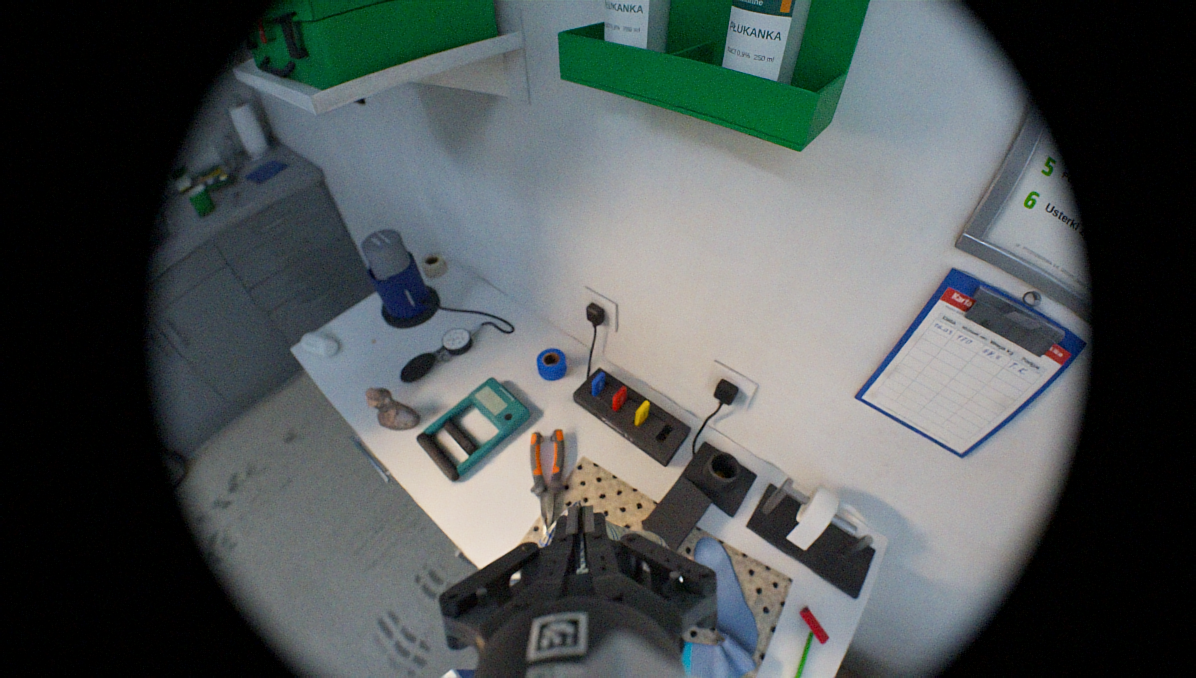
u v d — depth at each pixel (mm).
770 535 696
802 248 494
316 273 1700
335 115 1142
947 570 648
